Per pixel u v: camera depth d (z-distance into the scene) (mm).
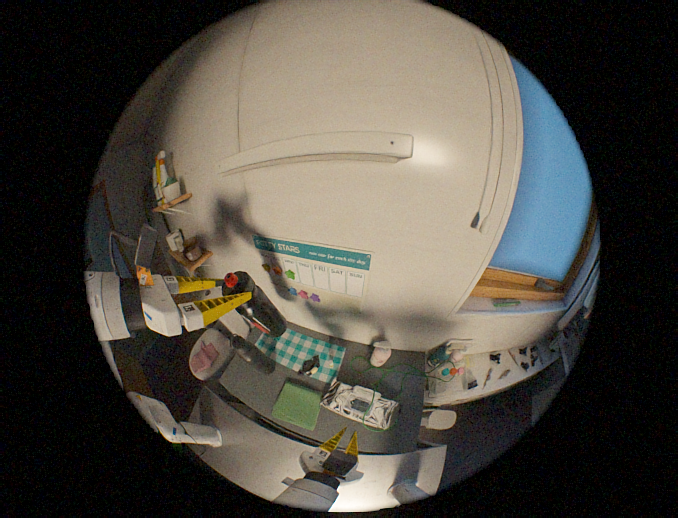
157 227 593
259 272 497
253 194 325
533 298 278
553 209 148
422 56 83
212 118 219
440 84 109
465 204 207
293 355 504
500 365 325
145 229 62
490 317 311
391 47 87
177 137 267
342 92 165
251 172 292
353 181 252
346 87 158
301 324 626
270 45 94
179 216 549
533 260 271
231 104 195
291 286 460
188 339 976
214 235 484
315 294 449
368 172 236
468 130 139
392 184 235
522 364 242
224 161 240
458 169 182
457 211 219
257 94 181
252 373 408
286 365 464
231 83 156
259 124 223
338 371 459
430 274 305
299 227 339
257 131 233
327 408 335
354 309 438
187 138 265
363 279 362
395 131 185
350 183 255
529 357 242
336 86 160
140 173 452
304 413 306
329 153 196
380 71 127
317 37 87
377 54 104
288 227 348
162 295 86
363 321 470
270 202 324
